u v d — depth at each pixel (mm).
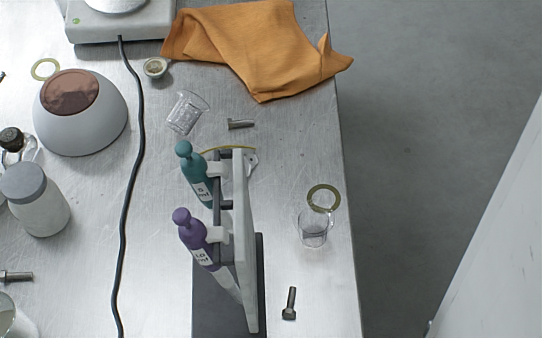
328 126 1078
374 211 1985
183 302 937
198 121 1094
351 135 2126
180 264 967
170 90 1130
